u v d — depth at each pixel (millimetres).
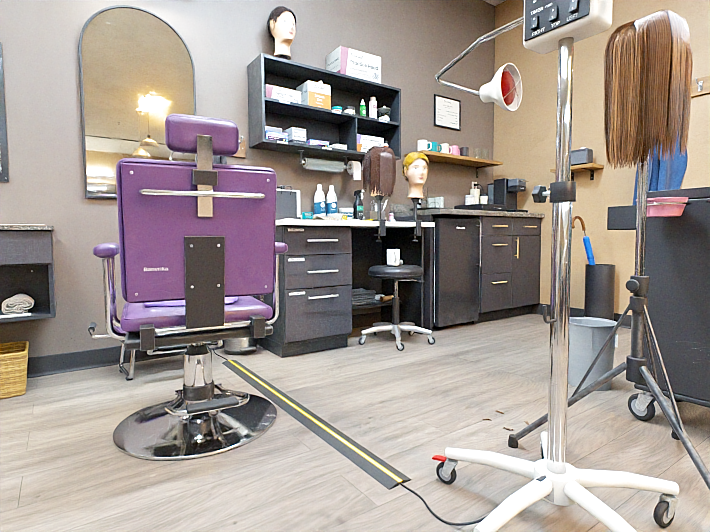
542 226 3768
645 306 1221
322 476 1246
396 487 1189
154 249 1266
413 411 1708
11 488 1196
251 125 2708
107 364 2352
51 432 1543
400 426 1573
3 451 1406
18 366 1885
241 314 1476
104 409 1749
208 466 1305
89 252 2286
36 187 2144
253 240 1393
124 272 1269
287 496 1151
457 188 3893
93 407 1770
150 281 1279
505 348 2665
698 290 1420
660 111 1114
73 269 2249
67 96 2200
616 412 1685
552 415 1008
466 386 1990
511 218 3524
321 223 2451
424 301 3170
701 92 2792
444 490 1173
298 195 2665
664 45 1101
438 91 3701
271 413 1660
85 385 2038
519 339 2896
